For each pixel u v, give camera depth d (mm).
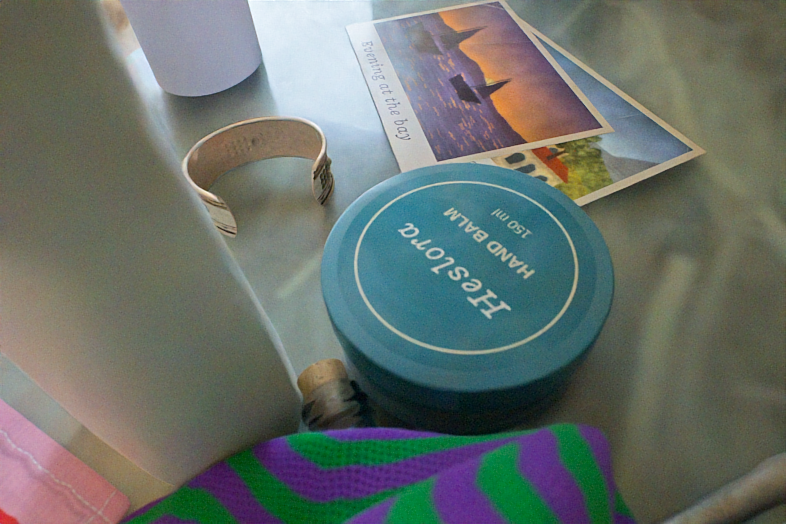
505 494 77
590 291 148
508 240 161
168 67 278
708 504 129
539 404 153
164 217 90
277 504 118
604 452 92
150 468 139
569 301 146
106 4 944
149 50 275
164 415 112
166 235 91
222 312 110
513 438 115
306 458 119
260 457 124
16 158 66
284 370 144
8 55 59
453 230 165
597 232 161
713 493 132
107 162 77
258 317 129
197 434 121
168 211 91
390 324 145
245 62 293
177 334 101
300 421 161
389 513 78
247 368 123
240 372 121
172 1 250
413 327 144
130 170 81
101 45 72
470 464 87
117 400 105
